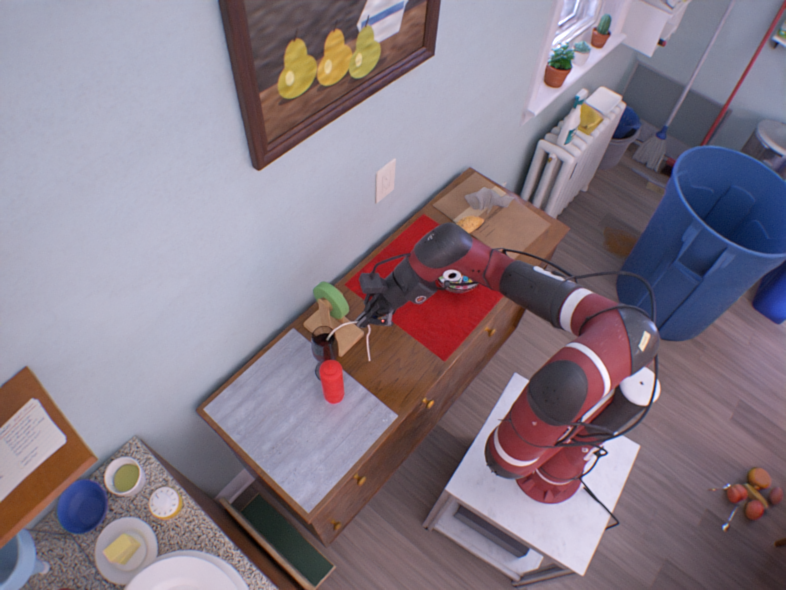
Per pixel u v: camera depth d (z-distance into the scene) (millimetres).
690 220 1959
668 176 3141
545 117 2379
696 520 2033
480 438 1518
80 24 603
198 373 1328
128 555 1067
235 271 1204
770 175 2118
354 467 1305
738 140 2895
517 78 1844
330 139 1194
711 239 1910
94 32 625
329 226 1425
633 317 860
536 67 1901
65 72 626
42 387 834
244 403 1382
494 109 1847
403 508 2042
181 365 1245
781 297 2463
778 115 2632
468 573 1913
